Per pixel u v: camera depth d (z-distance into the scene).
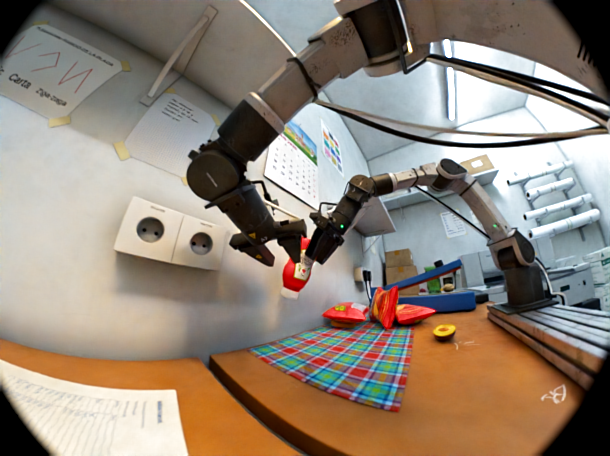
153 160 0.228
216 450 0.053
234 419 0.091
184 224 0.224
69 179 0.116
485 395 0.062
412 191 1.523
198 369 0.165
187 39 0.185
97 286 0.132
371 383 0.152
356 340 0.324
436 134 1.640
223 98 0.366
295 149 0.623
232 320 0.284
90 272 0.129
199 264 0.229
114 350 0.121
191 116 0.299
